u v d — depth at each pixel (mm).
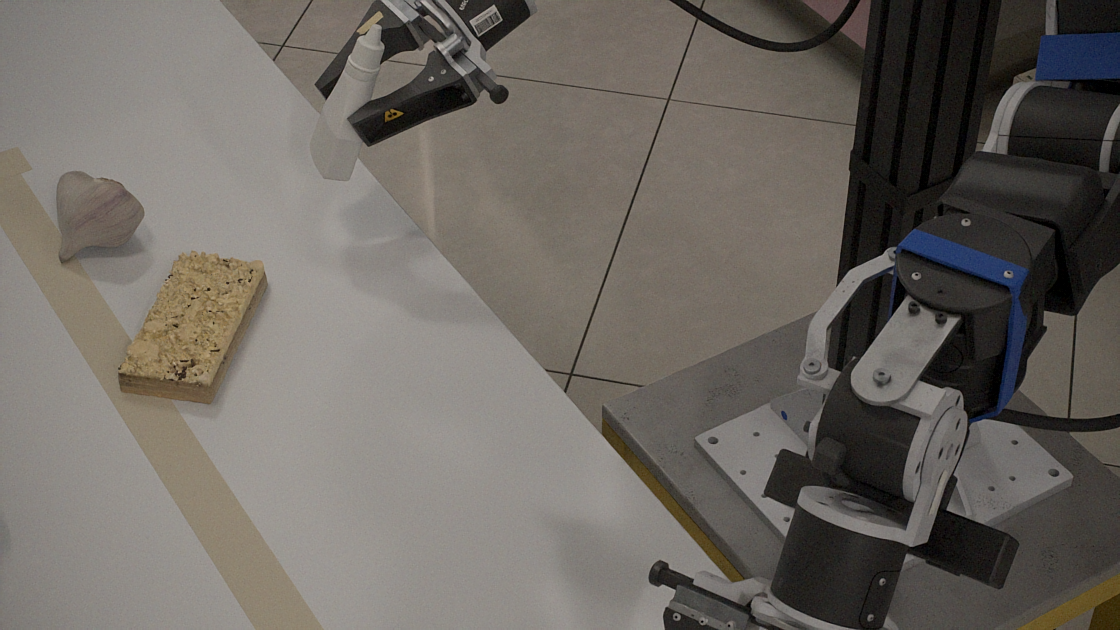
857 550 866
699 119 2720
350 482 1206
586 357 2348
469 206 2574
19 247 1383
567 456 1222
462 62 1303
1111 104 964
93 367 1287
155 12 1617
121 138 1483
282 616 1125
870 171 1332
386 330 1314
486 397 1263
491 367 1285
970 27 1237
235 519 1183
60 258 1365
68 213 1351
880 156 1318
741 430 1576
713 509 1524
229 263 1340
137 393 1267
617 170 2632
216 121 1499
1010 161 950
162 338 1283
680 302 2424
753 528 1508
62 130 1491
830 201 2577
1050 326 2385
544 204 2576
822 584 871
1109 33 982
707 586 923
